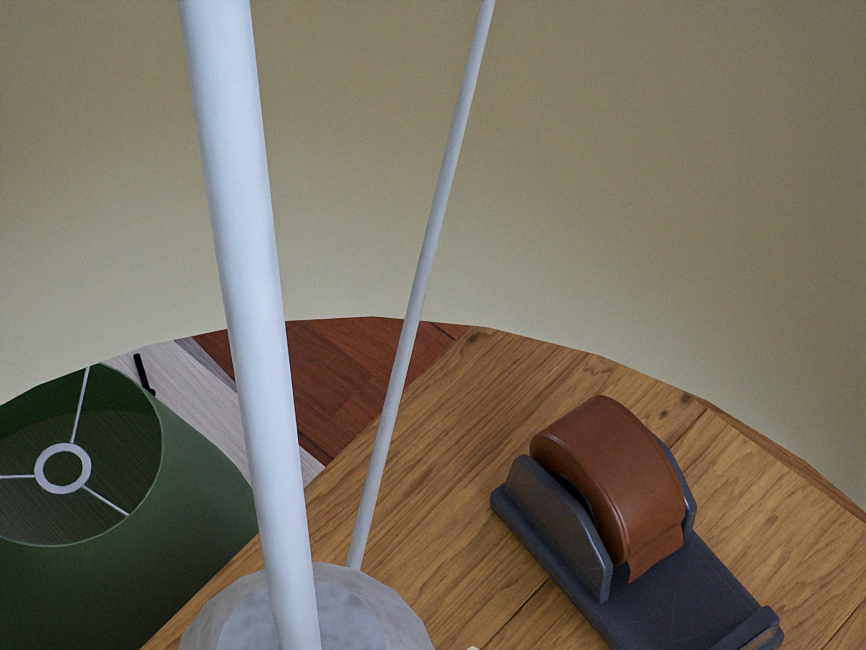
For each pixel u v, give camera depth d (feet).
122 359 5.965
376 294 1.708
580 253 1.606
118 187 1.538
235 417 5.872
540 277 1.648
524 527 4.536
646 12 1.358
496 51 1.434
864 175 1.365
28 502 5.738
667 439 4.723
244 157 0.649
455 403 4.769
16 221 1.522
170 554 5.184
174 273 1.646
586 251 1.601
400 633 1.015
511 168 1.541
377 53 1.450
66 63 1.409
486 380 4.799
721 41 1.347
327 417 7.553
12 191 1.493
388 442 1.132
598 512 4.284
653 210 1.526
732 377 1.647
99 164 1.509
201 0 0.586
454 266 1.661
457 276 1.673
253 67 0.623
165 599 5.232
